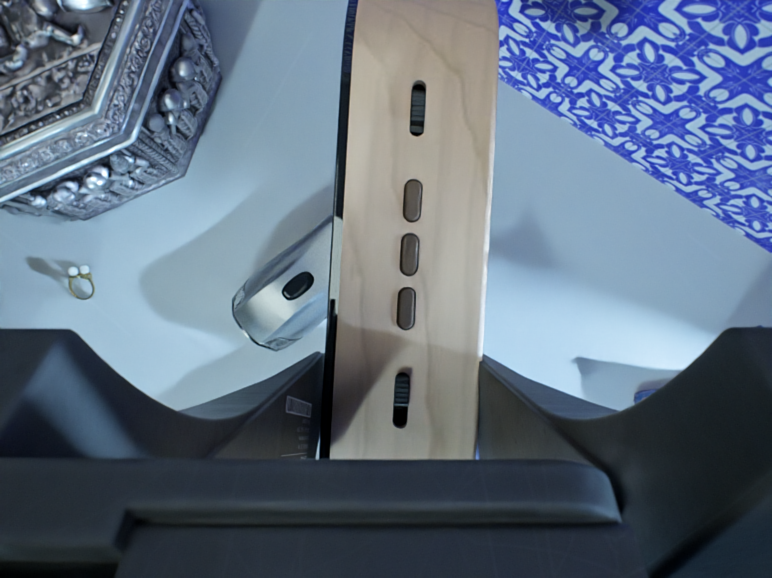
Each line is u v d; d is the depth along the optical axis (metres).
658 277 0.382
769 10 0.213
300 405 0.116
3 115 0.247
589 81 0.322
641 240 0.382
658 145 0.343
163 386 0.362
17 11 0.243
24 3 0.243
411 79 0.134
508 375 0.115
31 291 0.358
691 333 0.383
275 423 0.097
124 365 0.361
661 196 0.383
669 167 0.359
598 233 0.380
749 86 0.255
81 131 0.250
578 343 0.378
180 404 0.363
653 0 0.240
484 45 0.135
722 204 0.364
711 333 0.384
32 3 0.244
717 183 0.344
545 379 0.376
